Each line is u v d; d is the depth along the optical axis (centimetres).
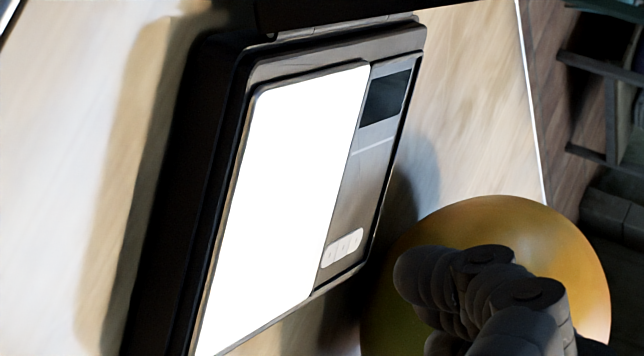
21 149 24.6
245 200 30.4
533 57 416.4
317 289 37.5
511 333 20.7
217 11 29.9
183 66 29.3
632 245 598.1
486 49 51.4
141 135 28.6
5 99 23.6
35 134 24.8
